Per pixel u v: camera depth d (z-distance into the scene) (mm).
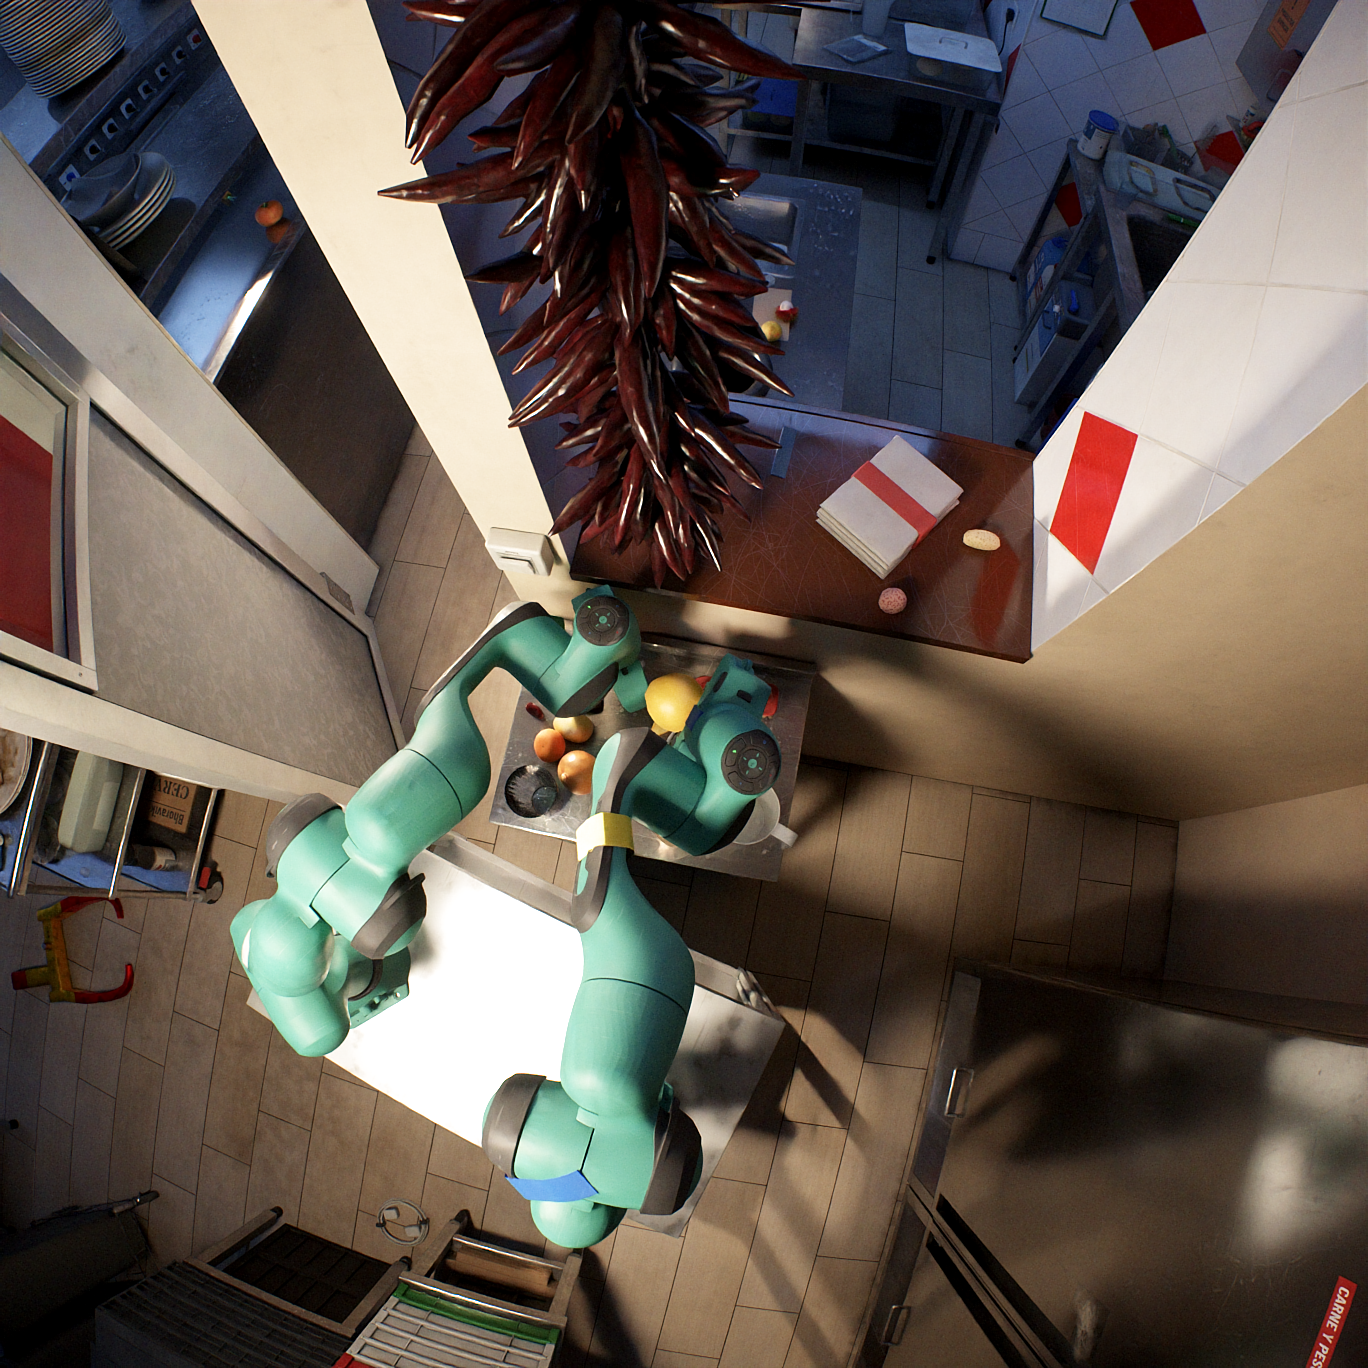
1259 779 1427
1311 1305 427
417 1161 1908
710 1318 1742
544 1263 1646
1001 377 2512
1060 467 1034
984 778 2004
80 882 1622
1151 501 744
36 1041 2015
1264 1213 565
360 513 2297
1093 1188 934
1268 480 536
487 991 1282
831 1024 1972
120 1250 1599
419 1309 1296
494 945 1304
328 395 1948
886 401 2496
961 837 2091
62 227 880
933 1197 1547
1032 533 1120
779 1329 1720
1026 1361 878
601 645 937
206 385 1387
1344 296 398
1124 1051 993
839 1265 1769
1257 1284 518
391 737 2077
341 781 1592
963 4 2056
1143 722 1250
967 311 2603
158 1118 1945
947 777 2091
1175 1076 843
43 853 1614
